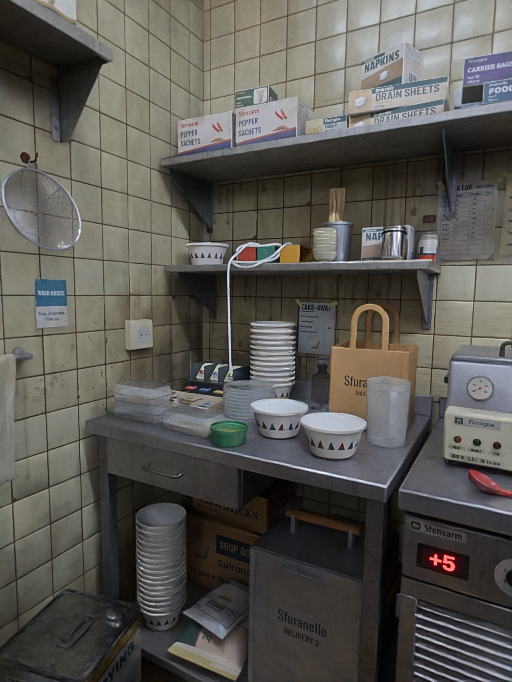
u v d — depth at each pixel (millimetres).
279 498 1460
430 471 911
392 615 1282
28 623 1091
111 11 1241
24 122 1047
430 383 1337
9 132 1017
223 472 1052
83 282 1222
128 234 1356
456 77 1227
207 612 1240
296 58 1441
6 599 1090
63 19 905
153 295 1470
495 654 819
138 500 1474
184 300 1610
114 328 1332
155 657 1234
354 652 976
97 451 1307
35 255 1094
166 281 1519
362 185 1377
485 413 914
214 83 1594
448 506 787
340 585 981
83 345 1237
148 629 1328
